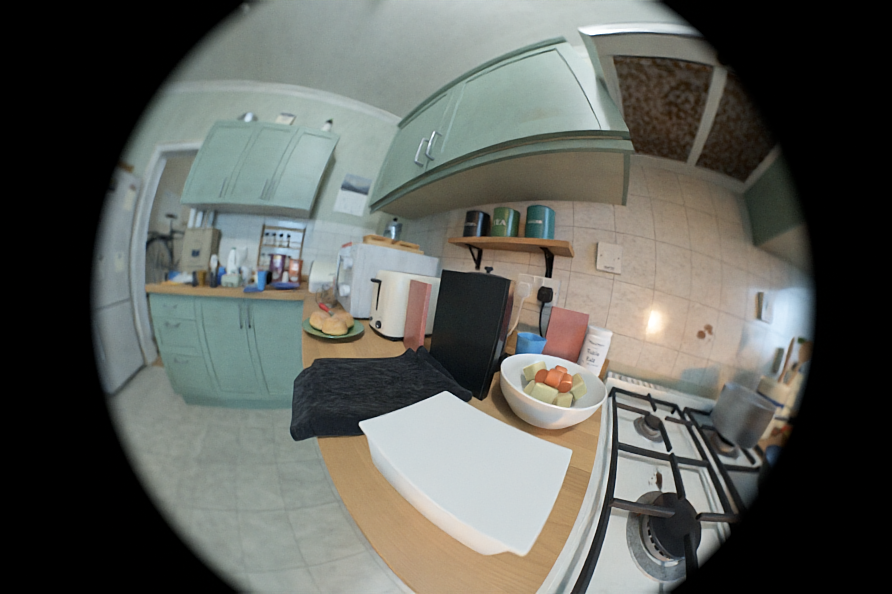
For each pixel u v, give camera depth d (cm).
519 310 56.4
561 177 36.2
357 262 55.1
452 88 45.2
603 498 5.7
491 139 32.1
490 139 32.3
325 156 79.7
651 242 27.3
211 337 30.8
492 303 28.2
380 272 52.2
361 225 147.7
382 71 50.2
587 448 14.6
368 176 136.0
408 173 59.0
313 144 68.2
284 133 45.2
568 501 7.0
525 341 37.6
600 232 40.3
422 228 103.0
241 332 49.7
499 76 27.4
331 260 134.8
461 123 40.7
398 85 71.8
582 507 5.8
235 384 42.1
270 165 50.7
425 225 101.1
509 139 28.6
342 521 22.1
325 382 21.2
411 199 77.1
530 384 26.9
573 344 37.8
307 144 64.6
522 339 38.4
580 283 46.1
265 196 57.8
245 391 47.8
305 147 64.8
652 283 28.2
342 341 40.5
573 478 10.1
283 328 73.3
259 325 60.4
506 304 26.7
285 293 69.6
